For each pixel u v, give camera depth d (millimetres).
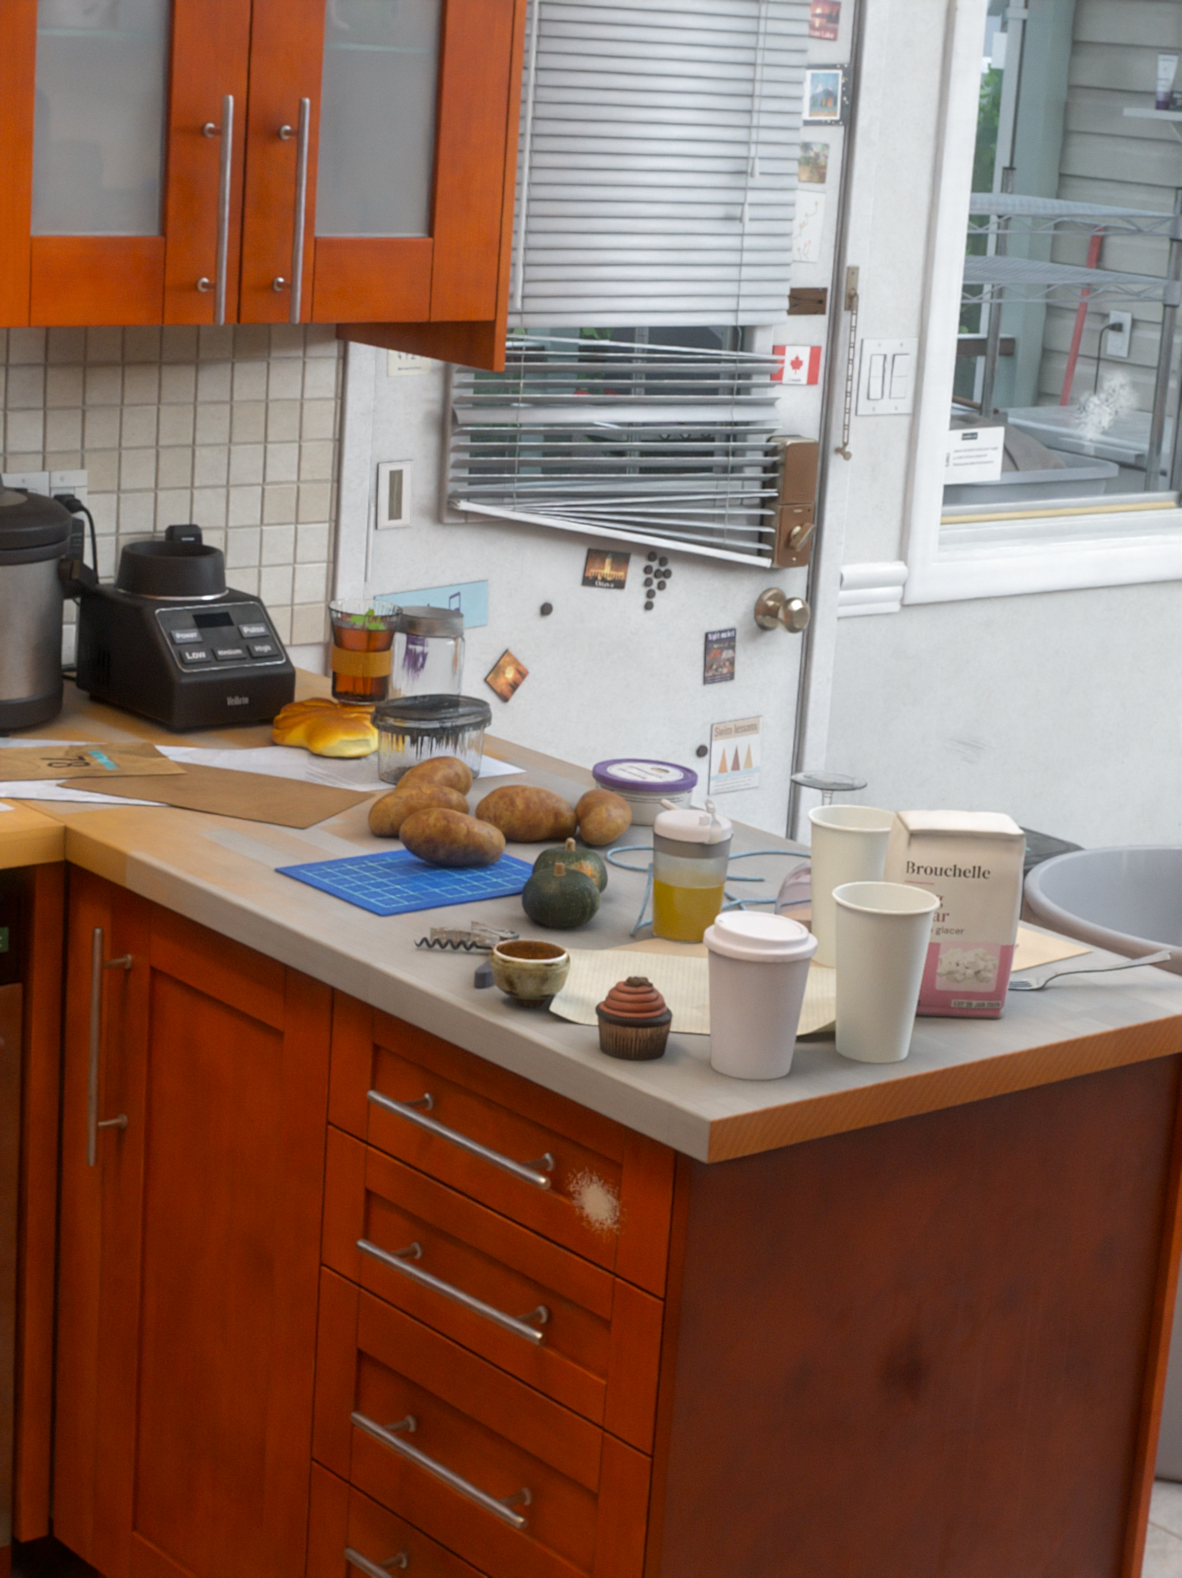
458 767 3330
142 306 3499
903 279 4710
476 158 3742
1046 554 5034
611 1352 2646
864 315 4676
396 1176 2863
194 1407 3192
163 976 3152
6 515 3504
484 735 3722
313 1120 2957
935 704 4964
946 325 4769
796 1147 2618
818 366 4636
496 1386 2778
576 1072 2610
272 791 3389
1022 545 5015
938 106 4676
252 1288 3083
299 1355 3018
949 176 4698
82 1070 3286
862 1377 2738
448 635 3658
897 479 4797
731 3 4338
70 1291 3354
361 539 4165
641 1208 2596
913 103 4642
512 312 4222
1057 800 5203
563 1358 2701
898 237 4684
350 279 3667
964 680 4994
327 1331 2976
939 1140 2731
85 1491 3375
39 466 3842
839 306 4626
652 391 7255
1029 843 4656
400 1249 2829
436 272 3743
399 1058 2852
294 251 3563
